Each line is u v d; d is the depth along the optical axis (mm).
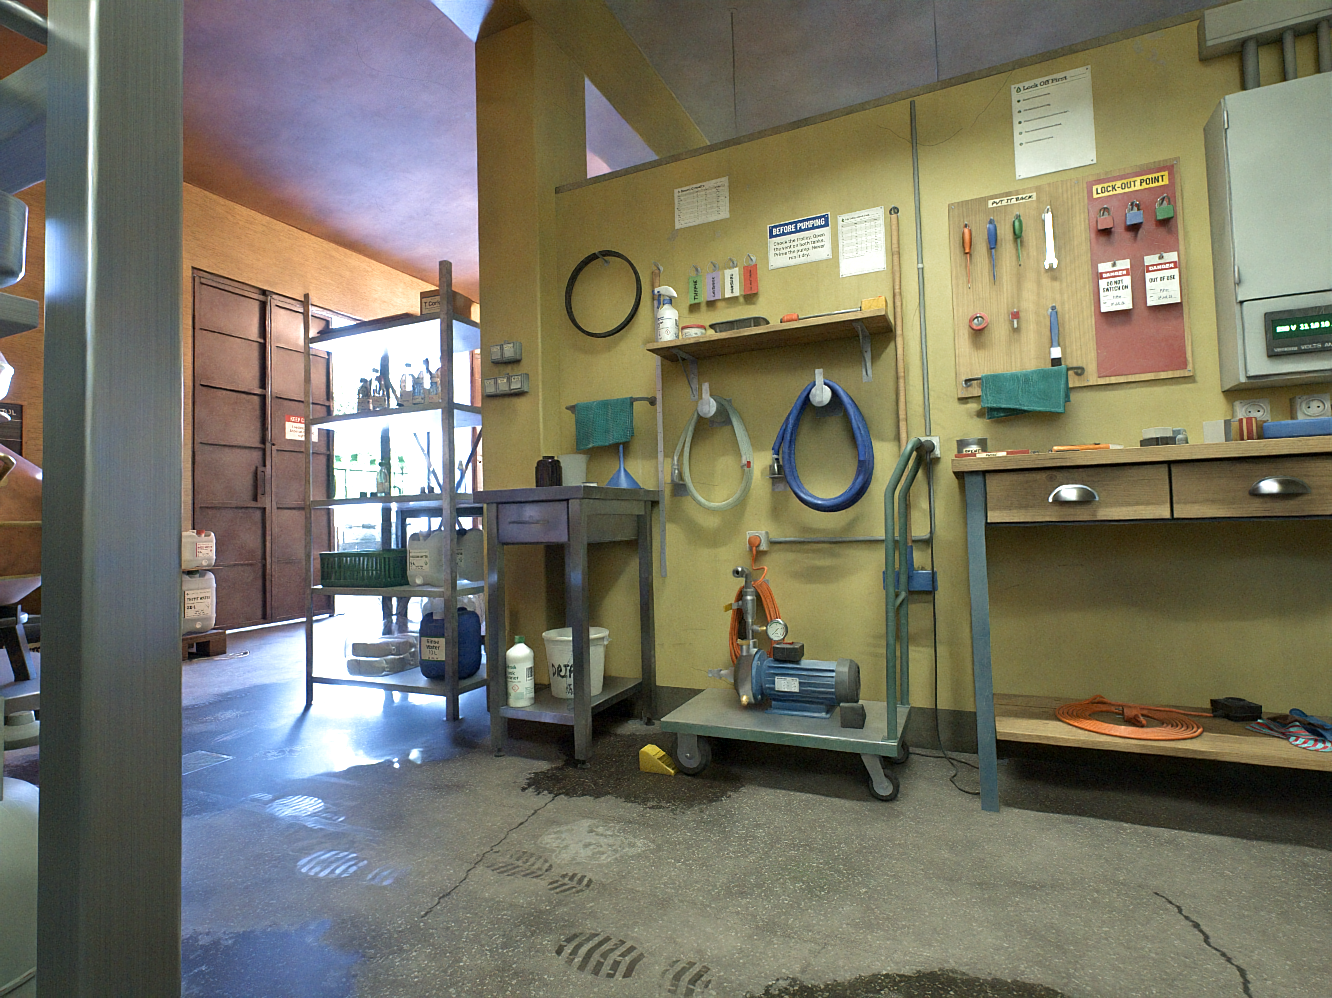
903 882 1363
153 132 240
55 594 223
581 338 2708
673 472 2437
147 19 240
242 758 2235
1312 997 1013
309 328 2984
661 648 2523
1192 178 1885
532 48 2692
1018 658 2030
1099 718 1747
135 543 229
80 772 214
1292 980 1051
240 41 3524
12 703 1052
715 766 2034
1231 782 1804
